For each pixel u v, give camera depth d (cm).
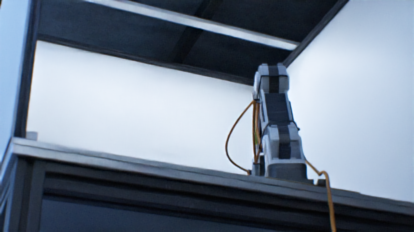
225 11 317.2
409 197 181.9
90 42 328.8
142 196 118.5
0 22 212.9
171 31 325.8
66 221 138.6
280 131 149.5
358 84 214.5
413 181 181.6
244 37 248.1
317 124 233.9
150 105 249.6
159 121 248.0
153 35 327.1
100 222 139.6
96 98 241.8
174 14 236.2
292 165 143.5
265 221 127.7
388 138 195.1
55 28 316.4
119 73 250.7
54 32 321.1
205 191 124.1
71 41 246.5
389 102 197.6
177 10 310.9
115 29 320.4
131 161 119.6
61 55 244.3
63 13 309.3
